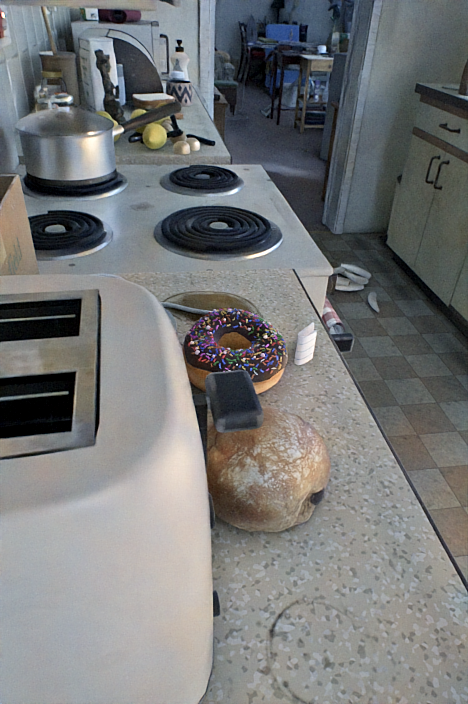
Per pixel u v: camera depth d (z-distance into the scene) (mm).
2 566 140
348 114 2848
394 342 2199
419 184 2457
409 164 2541
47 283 242
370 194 3083
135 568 160
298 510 345
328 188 3192
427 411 1836
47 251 733
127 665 188
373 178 3026
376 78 2699
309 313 600
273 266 731
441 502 1503
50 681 177
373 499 380
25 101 1386
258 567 331
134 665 190
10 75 1246
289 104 6789
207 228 796
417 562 338
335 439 430
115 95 1339
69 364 190
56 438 158
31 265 586
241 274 676
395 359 2095
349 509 371
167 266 717
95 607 161
